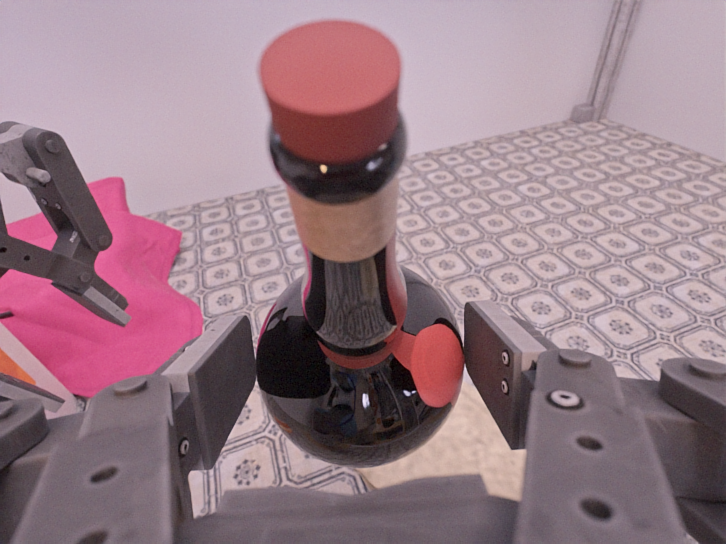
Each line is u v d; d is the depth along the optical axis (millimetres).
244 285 443
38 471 60
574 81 712
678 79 614
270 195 605
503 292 406
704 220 478
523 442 80
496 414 89
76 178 171
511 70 655
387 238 52
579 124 738
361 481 272
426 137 673
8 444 58
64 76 457
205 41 485
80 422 68
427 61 596
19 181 158
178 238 483
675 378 61
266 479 277
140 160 538
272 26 500
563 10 625
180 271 472
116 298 213
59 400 194
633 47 666
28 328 334
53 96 464
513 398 78
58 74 454
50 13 422
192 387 76
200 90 514
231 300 425
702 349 336
